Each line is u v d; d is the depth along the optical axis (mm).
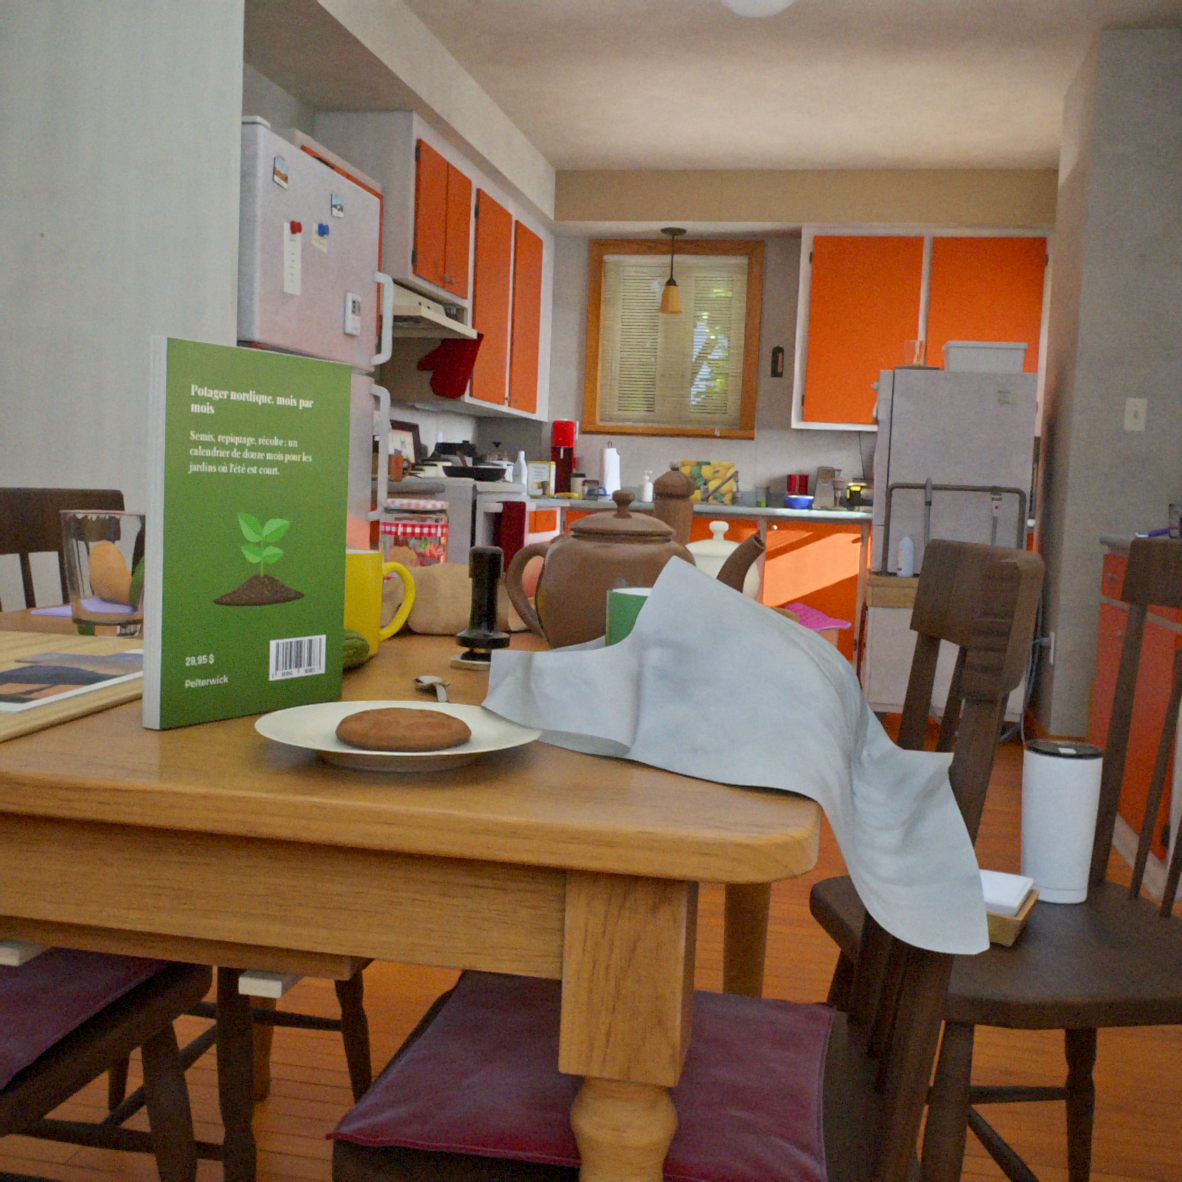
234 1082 1425
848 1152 940
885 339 6771
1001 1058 2184
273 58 4448
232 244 2771
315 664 945
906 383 5068
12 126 2843
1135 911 1533
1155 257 4580
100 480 2859
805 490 7135
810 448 7207
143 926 779
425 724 767
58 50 2811
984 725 784
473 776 740
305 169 3167
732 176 6783
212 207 2768
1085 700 4723
